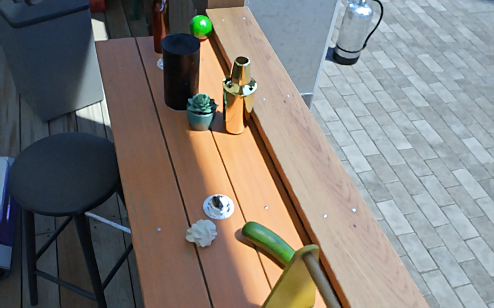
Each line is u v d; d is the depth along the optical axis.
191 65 1.228
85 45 2.405
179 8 2.548
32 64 2.278
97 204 1.361
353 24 2.990
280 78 1.409
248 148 1.264
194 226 1.028
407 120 2.877
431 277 2.141
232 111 1.218
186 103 1.316
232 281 0.992
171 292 0.962
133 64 1.464
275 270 1.019
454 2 3.988
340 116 2.842
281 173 1.171
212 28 1.580
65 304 1.888
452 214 2.405
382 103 2.968
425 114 2.934
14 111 2.595
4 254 1.852
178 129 1.287
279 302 0.831
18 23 2.103
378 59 3.300
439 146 2.743
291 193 1.128
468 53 3.462
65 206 1.329
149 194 1.126
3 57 2.903
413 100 3.019
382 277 0.978
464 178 2.588
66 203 1.337
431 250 2.239
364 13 2.929
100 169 1.435
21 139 2.461
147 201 1.111
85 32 2.358
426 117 2.915
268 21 2.150
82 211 1.343
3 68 2.833
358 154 2.634
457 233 2.326
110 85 1.385
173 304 0.946
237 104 1.196
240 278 0.998
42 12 2.147
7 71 2.818
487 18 3.852
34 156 1.444
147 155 1.211
